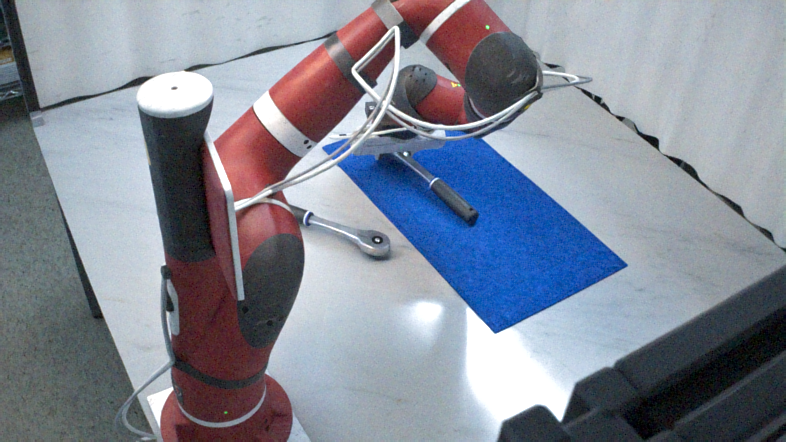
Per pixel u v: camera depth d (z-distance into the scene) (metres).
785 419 0.158
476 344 1.371
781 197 1.593
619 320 1.431
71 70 1.835
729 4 1.553
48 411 2.002
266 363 1.069
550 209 1.652
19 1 1.652
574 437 0.146
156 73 1.962
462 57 1.045
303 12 2.082
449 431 1.232
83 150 1.723
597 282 1.502
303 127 1.085
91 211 1.570
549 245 1.568
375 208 1.628
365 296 1.442
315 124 1.089
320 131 1.103
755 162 1.634
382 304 1.430
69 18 1.747
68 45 1.790
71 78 1.848
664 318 1.440
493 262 1.522
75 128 1.785
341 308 1.416
